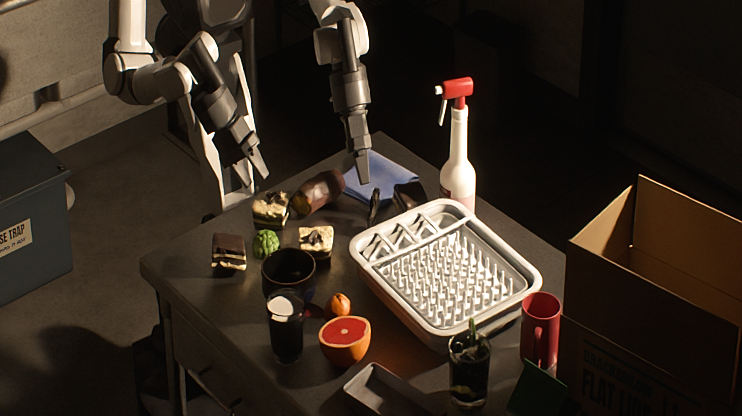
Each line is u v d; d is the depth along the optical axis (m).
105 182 5.192
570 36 5.403
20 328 4.502
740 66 4.923
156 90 3.140
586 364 2.515
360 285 2.973
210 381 2.945
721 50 4.971
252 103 4.951
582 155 5.340
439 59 5.959
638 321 2.402
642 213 2.648
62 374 4.321
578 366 2.530
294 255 2.943
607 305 2.439
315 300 2.931
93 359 4.378
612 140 5.417
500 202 5.082
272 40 5.739
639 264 2.690
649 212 2.636
